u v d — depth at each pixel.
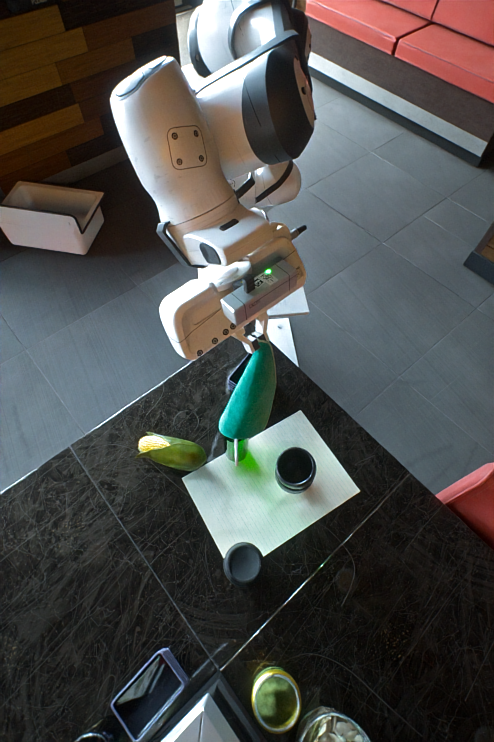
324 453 0.833
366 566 0.729
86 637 0.670
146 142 0.367
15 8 1.695
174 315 0.442
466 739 0.612
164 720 0.618
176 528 0.757
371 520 0.769
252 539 0.748
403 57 2.441
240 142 0.420
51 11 1.787
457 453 1.594
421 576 0.722
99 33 1.962
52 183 2.303
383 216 2.289
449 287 2.029
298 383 0.915
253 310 0.431
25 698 0.629
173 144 0.367
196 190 0.394
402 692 0.639
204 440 0.844
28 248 2.127
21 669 0.647
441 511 0.779
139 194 2.359
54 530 0.752
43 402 1.680
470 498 0.757
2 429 1.618
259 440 0.845
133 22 2.026
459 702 0.634
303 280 0.526
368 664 0.657
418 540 0.752
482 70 2.220
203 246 0.403
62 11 1.813
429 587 0.713
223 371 0.928
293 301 1.260
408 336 1.874
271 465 0.819
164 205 0.409
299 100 0.392
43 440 1.598
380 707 0.629
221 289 0.464
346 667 0.654
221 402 0.889
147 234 2.190
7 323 1.882
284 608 0.694
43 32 1.818
